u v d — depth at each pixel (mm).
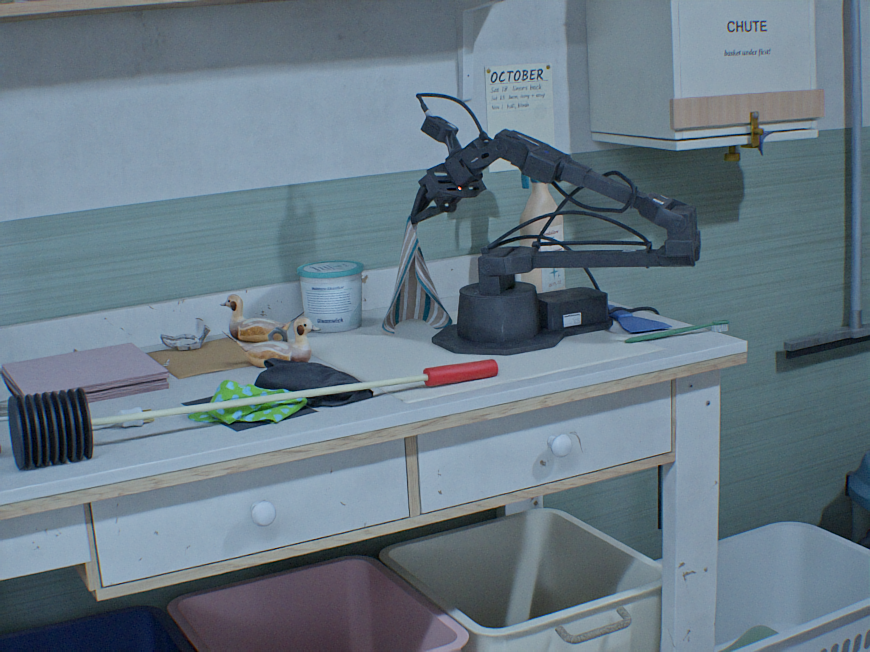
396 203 2336
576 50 2455
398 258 2359
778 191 2766
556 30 2425
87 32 2014
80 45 2013
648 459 1952
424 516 1781
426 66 2312
